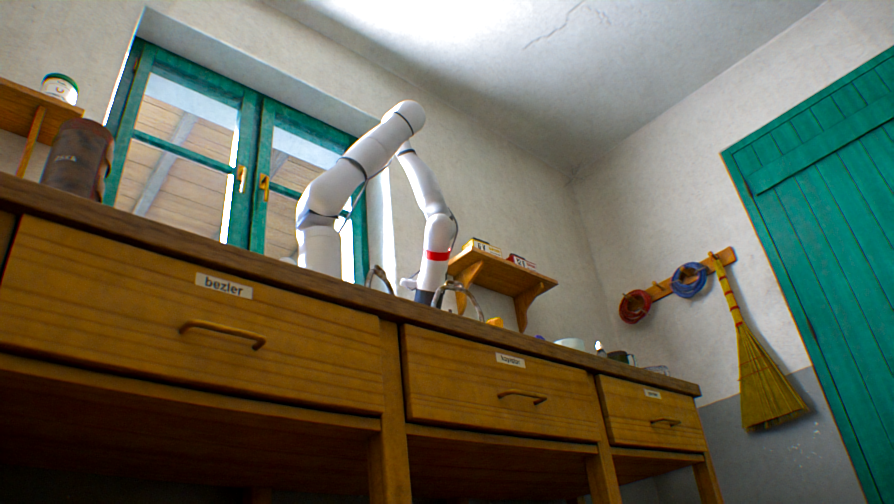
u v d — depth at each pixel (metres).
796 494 2.026
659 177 2.929
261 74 2.101
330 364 0.899
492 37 2.493
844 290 2.101
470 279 2.126
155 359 0.713
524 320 2.325
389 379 0.986
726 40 2.604
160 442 0.889
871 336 1.982
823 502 1.947
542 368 1.273
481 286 2.293
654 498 2.441
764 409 2.152
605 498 1.252
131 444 0.889
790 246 2.315
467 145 2.759
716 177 2.676
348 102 2.284
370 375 0.943
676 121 2.934
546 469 1.396
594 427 1.304
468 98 2.791
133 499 1.126
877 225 2.065
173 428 0.829
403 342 1.040
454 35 2.464
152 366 0.706
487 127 2.974
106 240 0.738
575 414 1.277
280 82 2.146
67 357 0.643
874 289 2.017
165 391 0.722
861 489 1.868
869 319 2.003
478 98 2.798
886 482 1.813
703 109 2.824
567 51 2.599
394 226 2.116
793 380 2.161
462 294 2.135
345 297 0.972
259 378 0.804
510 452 1.175
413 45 2.488
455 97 2.777
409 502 0.892
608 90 2.832
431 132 2.593
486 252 2.106
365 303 0.996
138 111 1.717
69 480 1.059
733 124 2.672
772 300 2.317
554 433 1.195
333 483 1.274
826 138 2.289
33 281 0.648
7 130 1.278
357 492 1.399
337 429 0.900
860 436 1.918
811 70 2.426
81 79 1.492
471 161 2.711
